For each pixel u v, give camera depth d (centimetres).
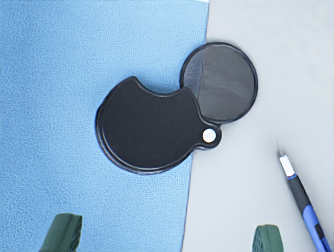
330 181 39.5
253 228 36.3
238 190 36.3
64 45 33.1
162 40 35.7
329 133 40.2
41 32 32.7
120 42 34.5
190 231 34.5
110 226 32.4
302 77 40.0
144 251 32.9
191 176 35.1
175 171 34.5
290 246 37.2
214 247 35.0
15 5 32.4
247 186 36.6
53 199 31.4
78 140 32.4
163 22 35.9
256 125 37.7
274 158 37.9
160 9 36.0
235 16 38.6
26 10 32.6
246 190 36.6
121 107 32.5
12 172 30.8
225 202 35.8
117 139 32.1
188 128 34.4
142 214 33.2
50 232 19.8
